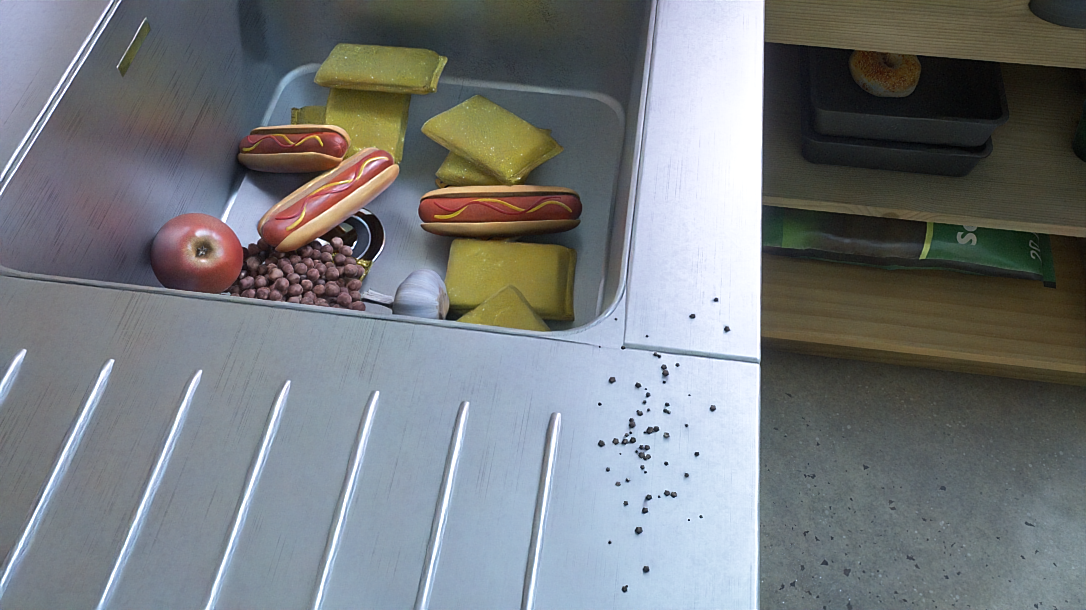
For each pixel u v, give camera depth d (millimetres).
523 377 562
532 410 550
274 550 501
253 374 562
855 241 1530
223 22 930
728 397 556
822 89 1360
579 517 512
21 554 498
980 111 1324
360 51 1002
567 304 885
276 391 552
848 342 1527
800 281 1586
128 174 789
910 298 1568
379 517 512
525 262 902
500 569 496
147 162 816
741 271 609
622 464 531
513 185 925
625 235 627
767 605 1387
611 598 488
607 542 505
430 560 494
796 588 1401
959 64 1388
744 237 625
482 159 933
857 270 1600
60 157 701
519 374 563
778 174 1343
